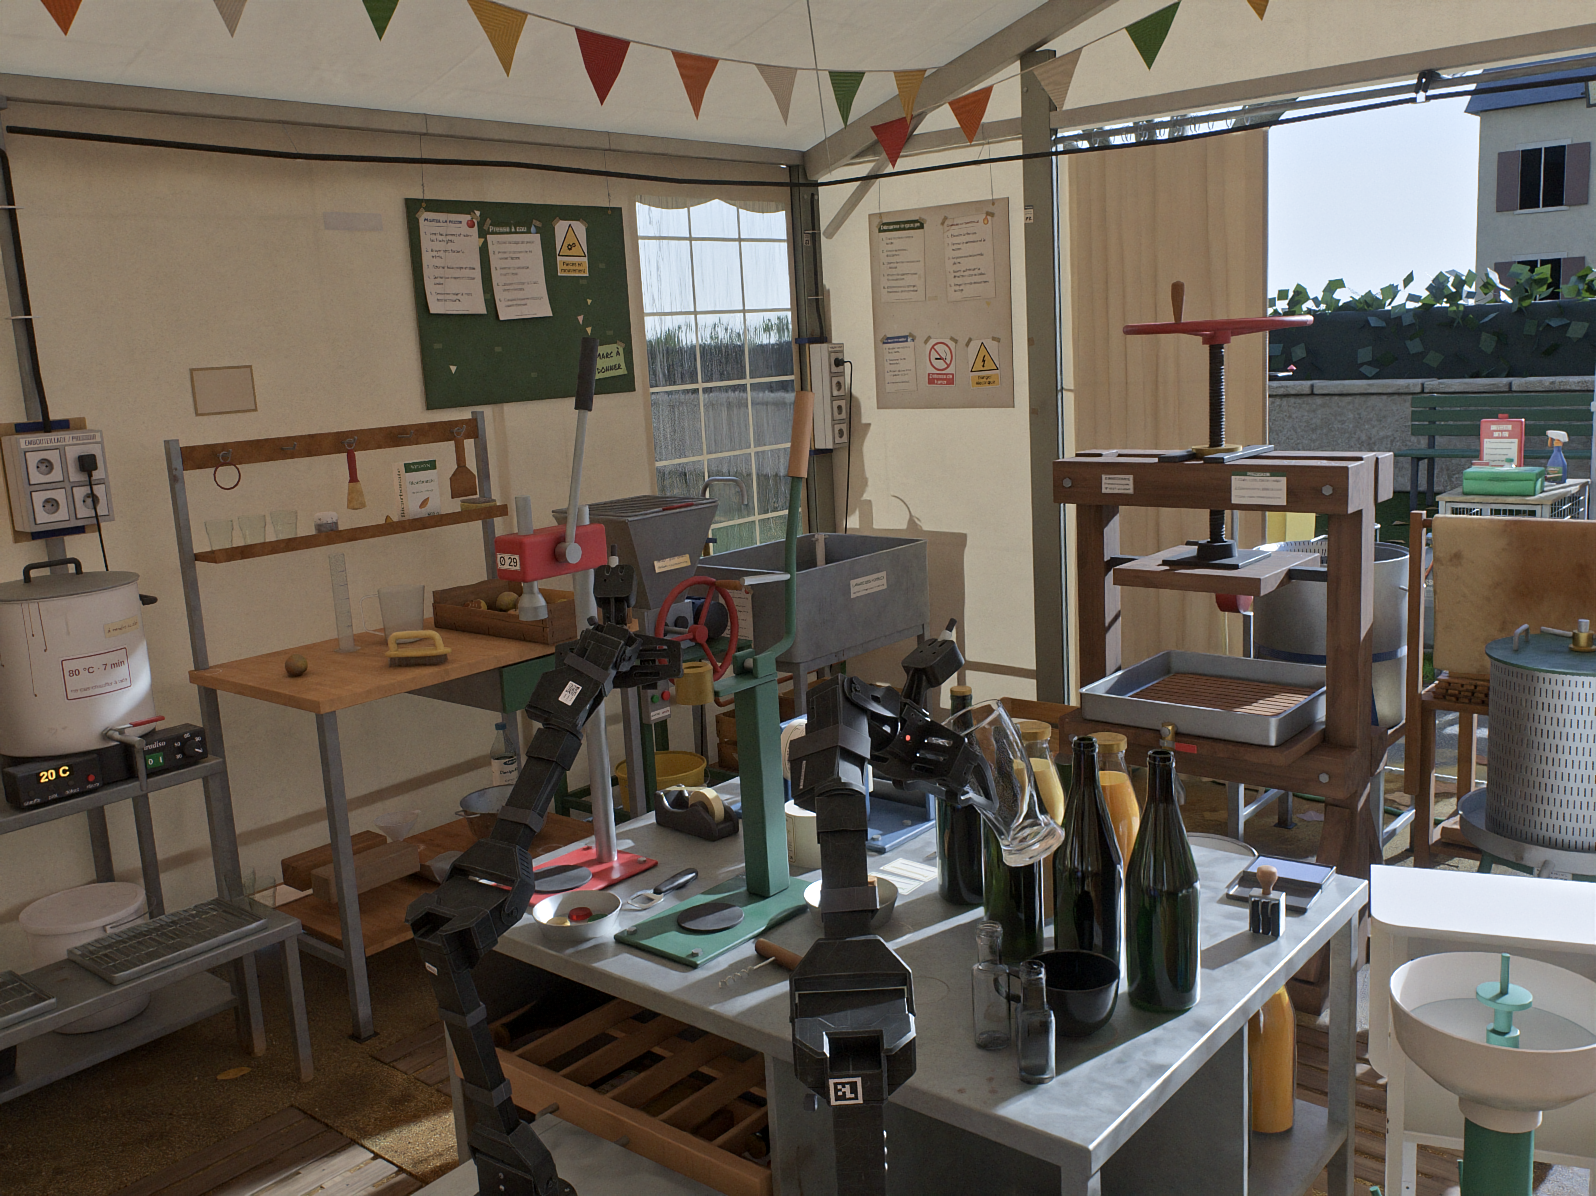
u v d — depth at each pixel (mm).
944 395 5254
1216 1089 1712
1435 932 1985
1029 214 4854
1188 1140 1750
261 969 3803
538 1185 1453
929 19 4534
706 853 2202
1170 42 4489
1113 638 3739
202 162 3665
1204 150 4467
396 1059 3287
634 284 4853
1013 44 4741
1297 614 3889
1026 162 4829
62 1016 2758
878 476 5548
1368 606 3298
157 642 3666
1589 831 3017
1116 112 4592
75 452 3312
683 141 4901
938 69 4944
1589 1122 2001
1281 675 3717
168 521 3665
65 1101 3169
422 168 4174
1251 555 3485
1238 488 3284
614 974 1798
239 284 3768
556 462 4649
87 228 3457
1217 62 4404
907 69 4458
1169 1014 1615
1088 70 4684
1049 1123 1409
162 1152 2940
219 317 3731
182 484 3525
